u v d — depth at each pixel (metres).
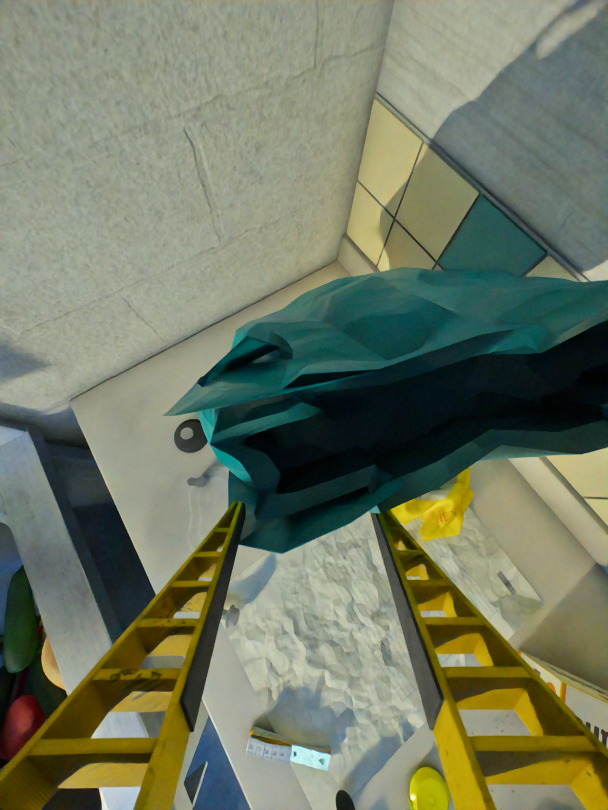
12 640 0.547
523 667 0.065
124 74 0.227
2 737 0.503
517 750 0.053
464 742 0.053
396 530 0.105
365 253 0.525
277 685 0.380
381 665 0.391
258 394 0.088
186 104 0.263
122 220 0.311
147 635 0.075
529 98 0.245
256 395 0.087
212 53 0.246
